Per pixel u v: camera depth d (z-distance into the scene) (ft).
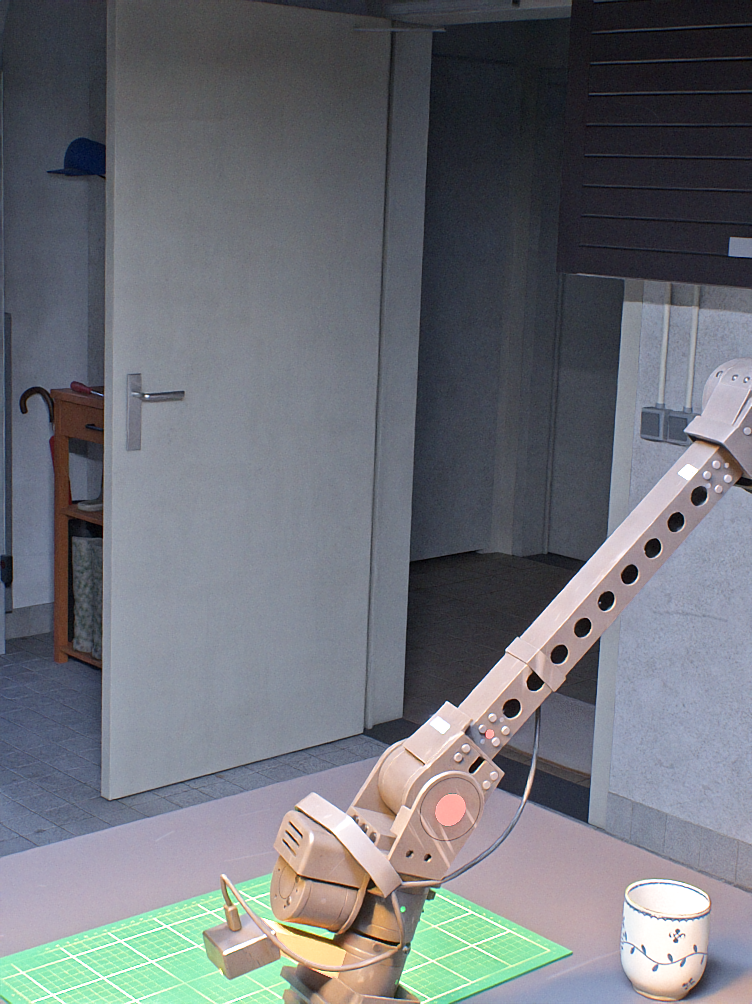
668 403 12.655
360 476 15.075
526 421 23.197
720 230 10.750
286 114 13.794
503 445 23.569
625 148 11.249
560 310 23.150
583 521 23.288
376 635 15.787
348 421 14.858
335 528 14.969
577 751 15.400
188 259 13.354
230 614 14.285
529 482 23.390
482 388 22.974
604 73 11.316
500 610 20.528
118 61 12.599
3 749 14.920
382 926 3.919
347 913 3.871
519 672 3.974
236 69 13.367
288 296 14.137
